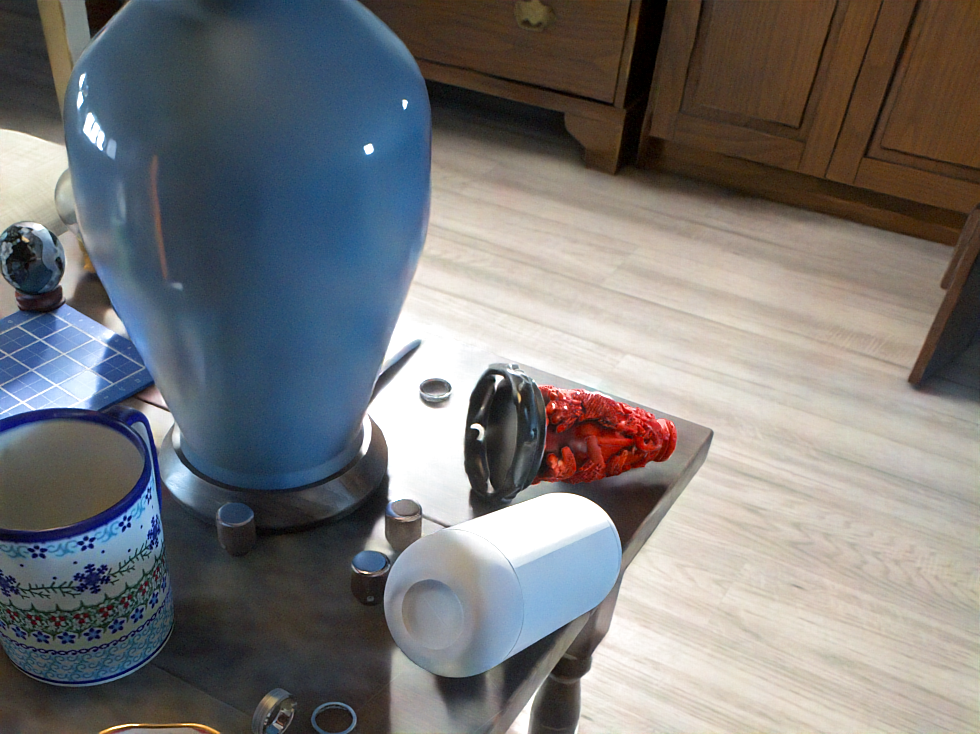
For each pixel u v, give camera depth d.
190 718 0.491
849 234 2.134
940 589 1.468
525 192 2.250
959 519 1.564
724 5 2.027
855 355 1.848
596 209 2.200
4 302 0.729
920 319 1.925
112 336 0.696
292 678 0.507
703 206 2.211
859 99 2.002
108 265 0.465
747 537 1.537
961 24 1.849
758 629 1.417
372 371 0.529
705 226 2.154
